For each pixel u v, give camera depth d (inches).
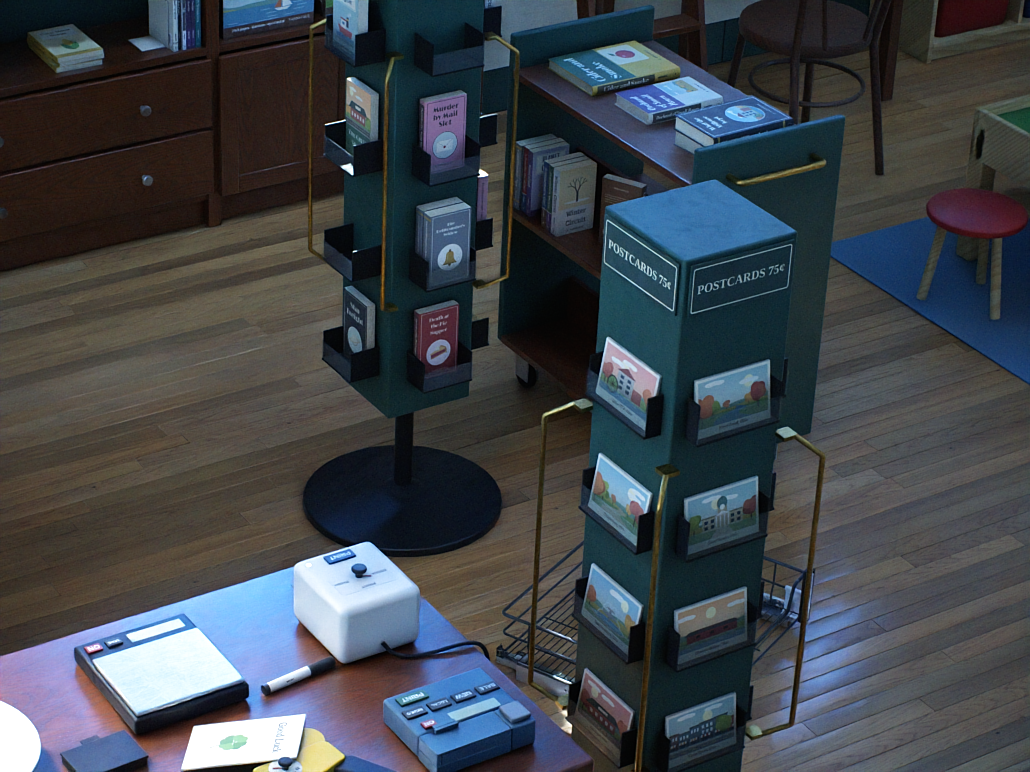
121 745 161.10
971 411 274.49
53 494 254.21
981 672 234.67
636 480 173.09
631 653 177.06
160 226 301.90
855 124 336.16
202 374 275.08
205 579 242.73
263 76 298.18
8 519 250.08
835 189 245.84
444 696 164.76
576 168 257.01
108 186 293.35
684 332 164.75
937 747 225.04
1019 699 231.39
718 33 349.15
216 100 296.93
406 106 228.86
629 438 172.56
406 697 164.26
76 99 286.16
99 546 246.70
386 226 234.89
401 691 168.22
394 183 231.92
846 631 239.40
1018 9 360.05
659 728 180.40
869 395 276.60
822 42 310.06
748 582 178.61
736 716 183.87
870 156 327.96
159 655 167.71
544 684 229.58
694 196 169.97
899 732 226.67
